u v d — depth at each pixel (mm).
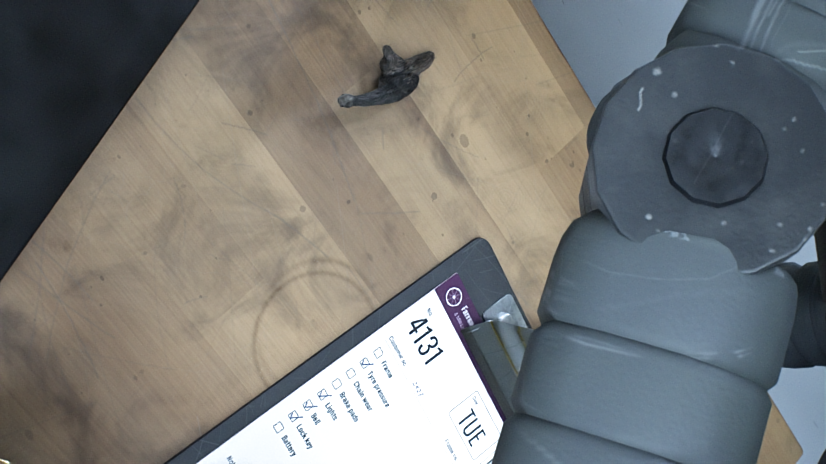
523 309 643
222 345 555
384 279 599
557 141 651
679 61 79
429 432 611
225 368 557
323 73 577
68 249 517
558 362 77
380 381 595
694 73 79
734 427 76
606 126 79
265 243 565
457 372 618
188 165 544
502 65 630
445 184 615
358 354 588
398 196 601
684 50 79
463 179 621
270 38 562
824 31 79
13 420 508
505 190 634
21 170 442
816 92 80
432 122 610
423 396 608
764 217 76
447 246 617
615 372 75
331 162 581
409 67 585
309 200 576
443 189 614
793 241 76
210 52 547
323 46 576
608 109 79
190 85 543
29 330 510
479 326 616
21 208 443
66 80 450
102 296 526
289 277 572
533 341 81
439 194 613
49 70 446
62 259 516
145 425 538
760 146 77
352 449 589
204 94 546
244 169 558
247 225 560
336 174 582
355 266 590
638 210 77
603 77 826
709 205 77
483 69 624
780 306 78
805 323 145
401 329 600
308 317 578
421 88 605
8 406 507
